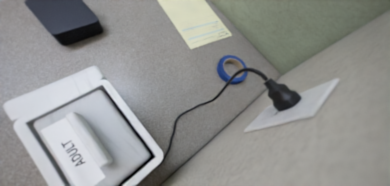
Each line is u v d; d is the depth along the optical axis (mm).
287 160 110
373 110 98
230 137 292
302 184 84
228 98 478
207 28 587
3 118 324
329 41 423
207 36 569
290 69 549
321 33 428
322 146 99
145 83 431
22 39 400
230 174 154
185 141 391
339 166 79
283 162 112
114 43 461
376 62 154
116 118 231
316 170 86
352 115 107
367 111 101
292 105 180
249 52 591
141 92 418
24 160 304
